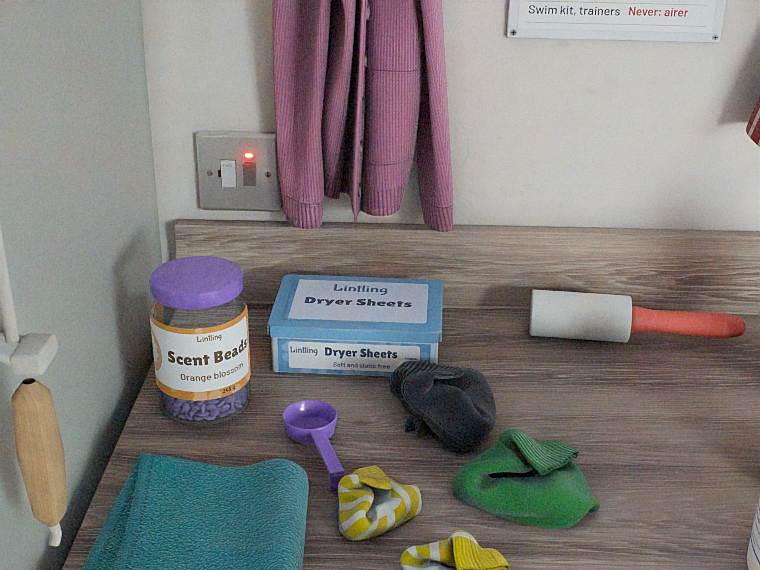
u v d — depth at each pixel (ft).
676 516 2.654
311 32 3.229
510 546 2.545
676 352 3.426
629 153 3.508
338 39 3.175
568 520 2.595
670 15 3.280
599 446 2.935
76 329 2.742
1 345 2.221
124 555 2.411
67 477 2.687
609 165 3.529
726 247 3.578
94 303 2.900
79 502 2.793
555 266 3.626
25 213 2.348
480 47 3.365
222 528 2.504
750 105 3.425
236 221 3.629
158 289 2.844
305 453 2.889
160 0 3.324
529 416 3.071
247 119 3.490
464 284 3.665
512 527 2.610
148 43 3.385
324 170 3.421
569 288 3.662
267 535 2.450
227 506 2.580
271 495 2.589
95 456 2.937
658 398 3.168
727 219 3.603
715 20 3.284
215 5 3.327
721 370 3.323
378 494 2.657
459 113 3.463
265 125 3.498
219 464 2.837
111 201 3.048
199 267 2.965
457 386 3.061
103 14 2.917
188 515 2.548
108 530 2.514
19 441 2.053
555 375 3.285
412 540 2.561
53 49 2.507
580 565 2.484
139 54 3.328
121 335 3.191
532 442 2.729
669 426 3.029
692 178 3.541
